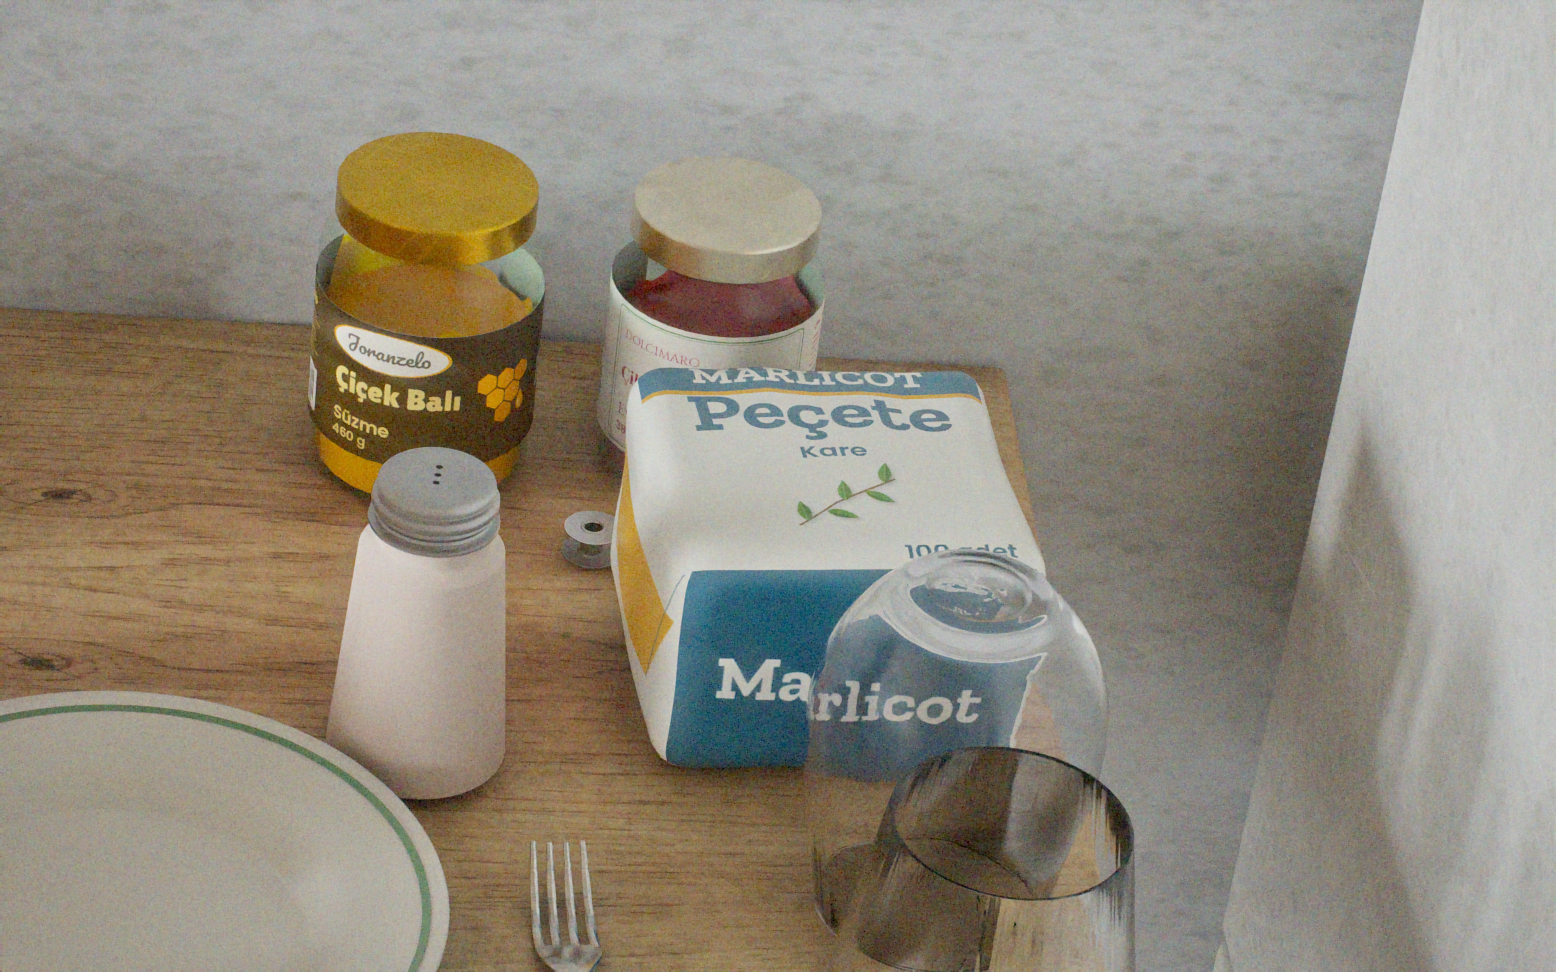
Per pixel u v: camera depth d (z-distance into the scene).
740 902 1.356
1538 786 1.307
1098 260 1.616
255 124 1.561
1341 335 1.642
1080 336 1.634
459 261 1.461
